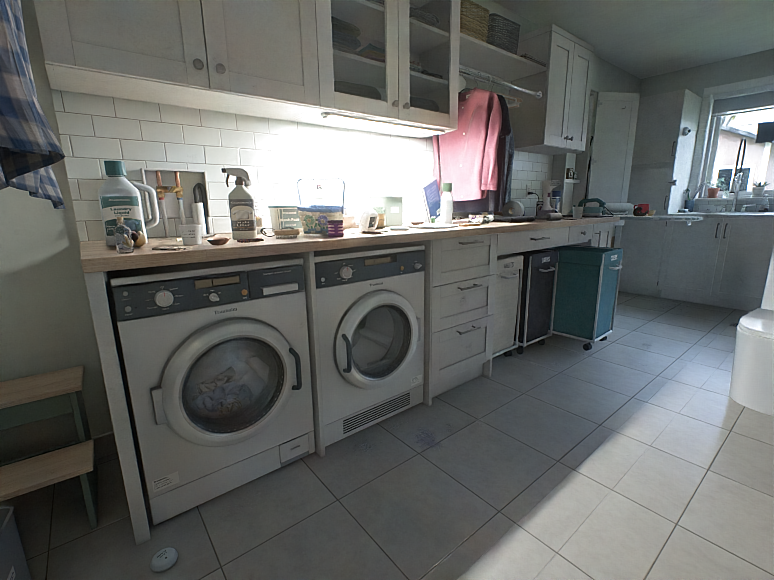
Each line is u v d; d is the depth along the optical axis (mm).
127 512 1319
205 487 1329
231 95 1439
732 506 1308
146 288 1113
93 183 1447
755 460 1537
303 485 1435
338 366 1594
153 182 1562
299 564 1119
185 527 1254
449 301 1959
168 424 1195
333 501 1356
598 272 2532
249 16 1411
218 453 1337
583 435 1717
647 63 3915
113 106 1447
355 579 1072
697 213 3765
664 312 3580
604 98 3515
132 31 1205
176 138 1594
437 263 1844
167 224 1590
